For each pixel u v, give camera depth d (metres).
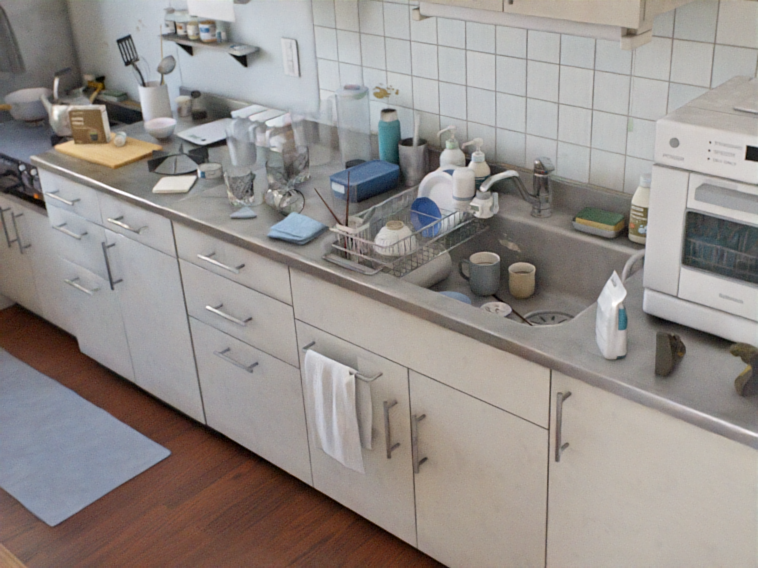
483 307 2.466
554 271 2.509
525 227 2.531
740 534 1.799
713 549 1.857
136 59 3.404
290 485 2.938
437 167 2.820
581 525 2.083
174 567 2.654
